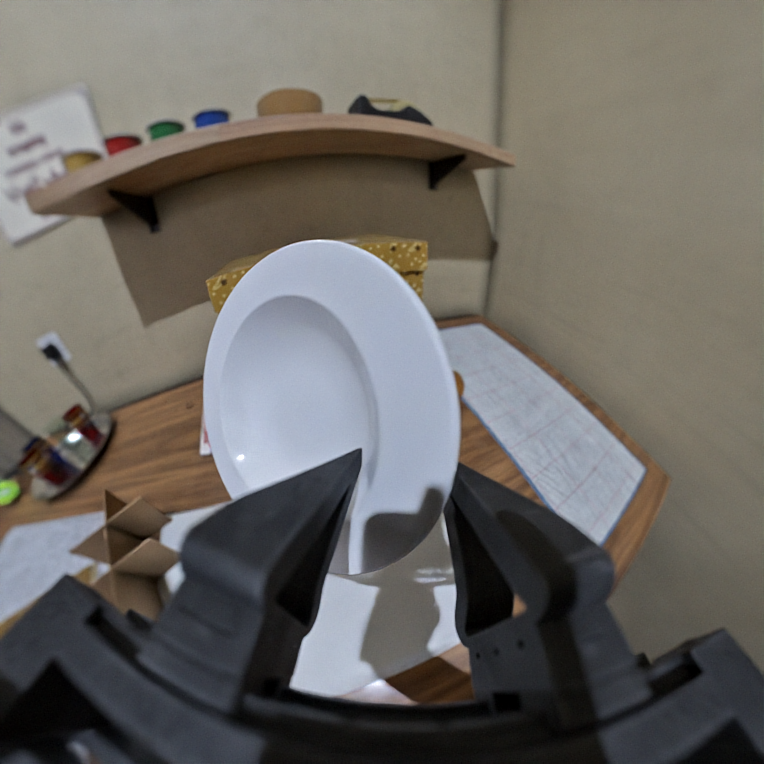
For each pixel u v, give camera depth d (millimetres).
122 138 104
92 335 287
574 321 408
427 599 167
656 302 212
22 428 241
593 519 194
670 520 203
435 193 431
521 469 277
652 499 183
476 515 57
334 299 90
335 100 232
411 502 77
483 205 478
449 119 302
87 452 265
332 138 230
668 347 209
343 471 74
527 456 291
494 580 52
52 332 221
